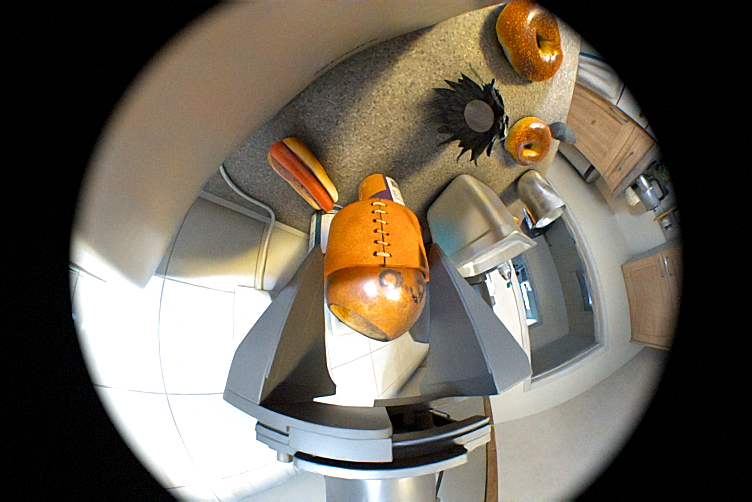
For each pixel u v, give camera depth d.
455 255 0.204
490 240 0.146
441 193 0.238
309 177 0.150
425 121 0.119
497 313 0.836
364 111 0.105
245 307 0.144
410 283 0.075
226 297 0.139
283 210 0.224
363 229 0.082
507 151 0.138
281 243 0.254
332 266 0.080
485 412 0.176
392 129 0.130
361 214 0.088
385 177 0.185
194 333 0.081
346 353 0.304
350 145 0.145
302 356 0.053
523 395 0.485
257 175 0.142
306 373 0.054
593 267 0.329
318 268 0.077
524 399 0.462
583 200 0.383
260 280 0.177
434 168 0.192
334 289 0.077
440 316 0.070
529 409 0.388
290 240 0.275
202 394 0.051
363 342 0.367
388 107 0.102
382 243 0.076
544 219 0.187
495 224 0.142
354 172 0.188
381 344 0.432
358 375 0.304
